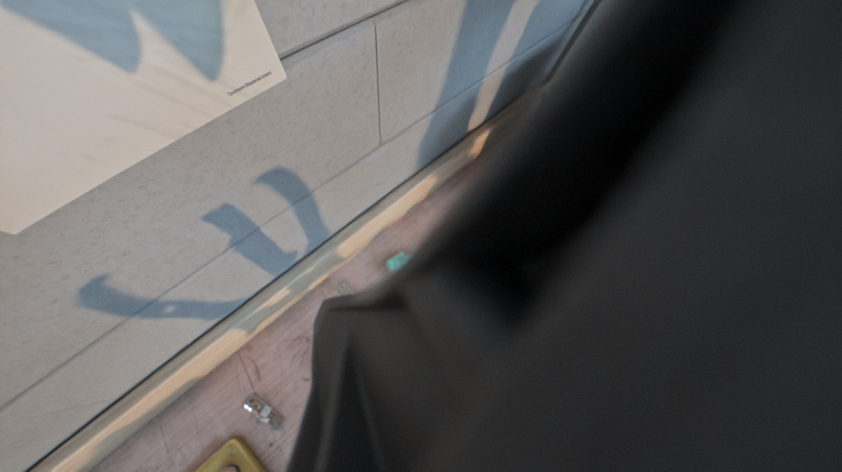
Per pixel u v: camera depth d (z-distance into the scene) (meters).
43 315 0.163
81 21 0.093
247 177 0.201
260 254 0.291
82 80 0.103
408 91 0.264
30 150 0.107
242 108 0.160
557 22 0.390
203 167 0.170
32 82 0.094
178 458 0.344
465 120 0.421
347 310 0.075
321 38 0.166
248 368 0.386
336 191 0.307
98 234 0.153
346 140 0.252
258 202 0.229
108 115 0.117
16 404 0.197
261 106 0.168
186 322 0.284
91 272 0.166
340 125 0.231
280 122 0.187
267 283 0.352
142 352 0.266
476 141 0.469
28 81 0.094
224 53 0.131
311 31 0.155
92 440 0.279
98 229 0.151
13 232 0.122
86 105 0.109
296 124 0.198
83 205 0.137
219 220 0.212
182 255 0.211
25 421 0.217
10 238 0.124
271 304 0.357
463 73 0.311
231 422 0.364
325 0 0.148
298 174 0.239
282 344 0.401
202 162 0.167
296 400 0.382
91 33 0.096
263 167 0.205
